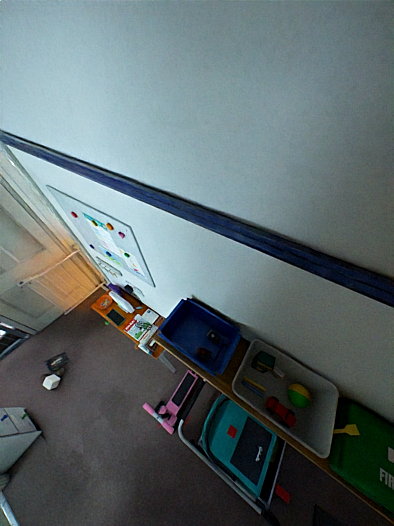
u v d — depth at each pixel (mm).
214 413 1372
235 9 171
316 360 531
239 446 1277
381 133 173
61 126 451
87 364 1933
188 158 310
